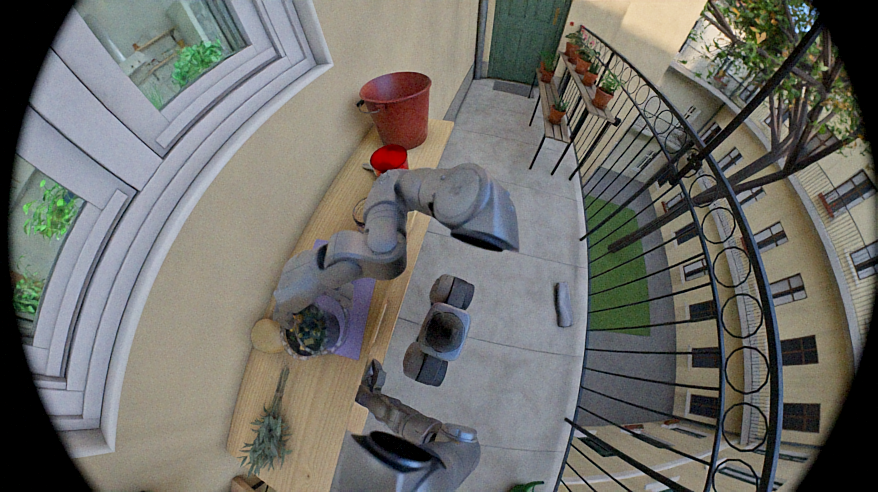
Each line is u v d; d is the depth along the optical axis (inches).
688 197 20.17
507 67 94.68
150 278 5.59
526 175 65.38
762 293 7.54
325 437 10.75
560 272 50.08
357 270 8.60
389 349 42.39
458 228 7.26
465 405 36.65
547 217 57.82
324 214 20.01
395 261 8.80
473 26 68.55
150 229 6.09
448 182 7.78
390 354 41.87
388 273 9.12
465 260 52.16
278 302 8.28
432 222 57.29
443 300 21.73
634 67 30.92
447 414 35.77
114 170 3.53
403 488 3.07
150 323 5.31
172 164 6.96
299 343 12.10
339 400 12.30
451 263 51.84
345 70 17.75
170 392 5.58
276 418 10.54
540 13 64.02
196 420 6.82
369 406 13.31
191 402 6.91
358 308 15.69
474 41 79.50
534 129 77.93
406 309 46.67
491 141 73.33
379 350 27.58
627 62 33.25
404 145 23.12
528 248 53.39
